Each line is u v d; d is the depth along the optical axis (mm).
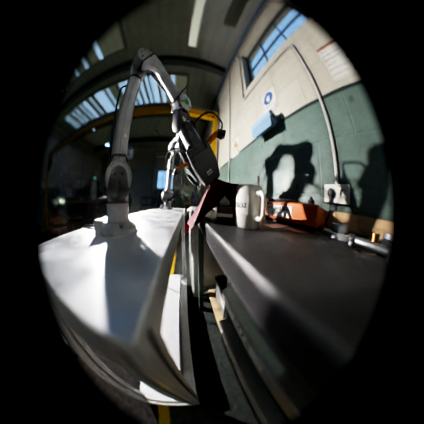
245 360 99
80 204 1846
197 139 289
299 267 71
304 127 333
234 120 1224
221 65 1275
